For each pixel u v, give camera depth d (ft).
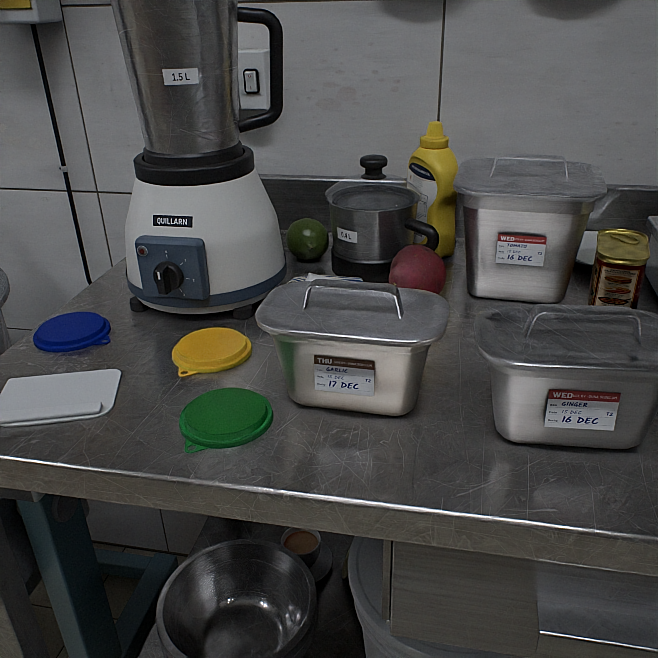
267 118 2.614
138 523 5.152
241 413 2.028
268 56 3.227
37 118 3.698
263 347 2.466
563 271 2.610
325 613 3.951
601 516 1.655
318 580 4.111
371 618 2.914
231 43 2.398
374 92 3.260
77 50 3.467
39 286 4.254
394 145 3.363
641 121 3.075
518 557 1.702
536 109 3.144
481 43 3.058
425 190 3.072
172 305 2.612
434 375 2.262
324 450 1.916
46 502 3.309
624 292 2.500
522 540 1.669
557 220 2.491
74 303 2.852
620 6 2.877
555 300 2.685
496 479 1.787
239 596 3.845
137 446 1.956
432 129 2.995
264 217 2.667
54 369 2.363
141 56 2.314
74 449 1.951
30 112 3.690
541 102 3.125
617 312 1.748
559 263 2.591
